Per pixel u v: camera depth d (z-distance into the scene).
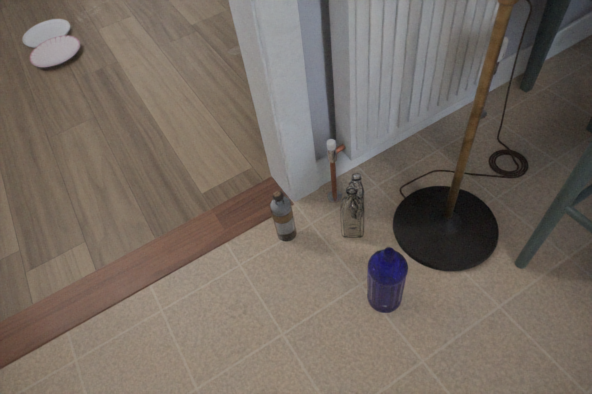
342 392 0.952
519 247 1.106
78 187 1.422
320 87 1.048
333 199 1.260
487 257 1.090
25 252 1.288
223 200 1.315
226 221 1.262
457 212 1.158
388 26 0.886
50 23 2.081
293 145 1.107
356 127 1.054
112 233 1.291
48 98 1.737
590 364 0.926
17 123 1.664
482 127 1.365
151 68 1.775
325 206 1.256
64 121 1.637
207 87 1.655
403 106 1.095
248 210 1.276
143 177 1.413
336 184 1.223
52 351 1.091
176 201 1.335
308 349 1.017
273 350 1.025
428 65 1.038
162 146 1.490
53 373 1.057
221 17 1.946
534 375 0.926
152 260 1.212
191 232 1.254
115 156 1.489
